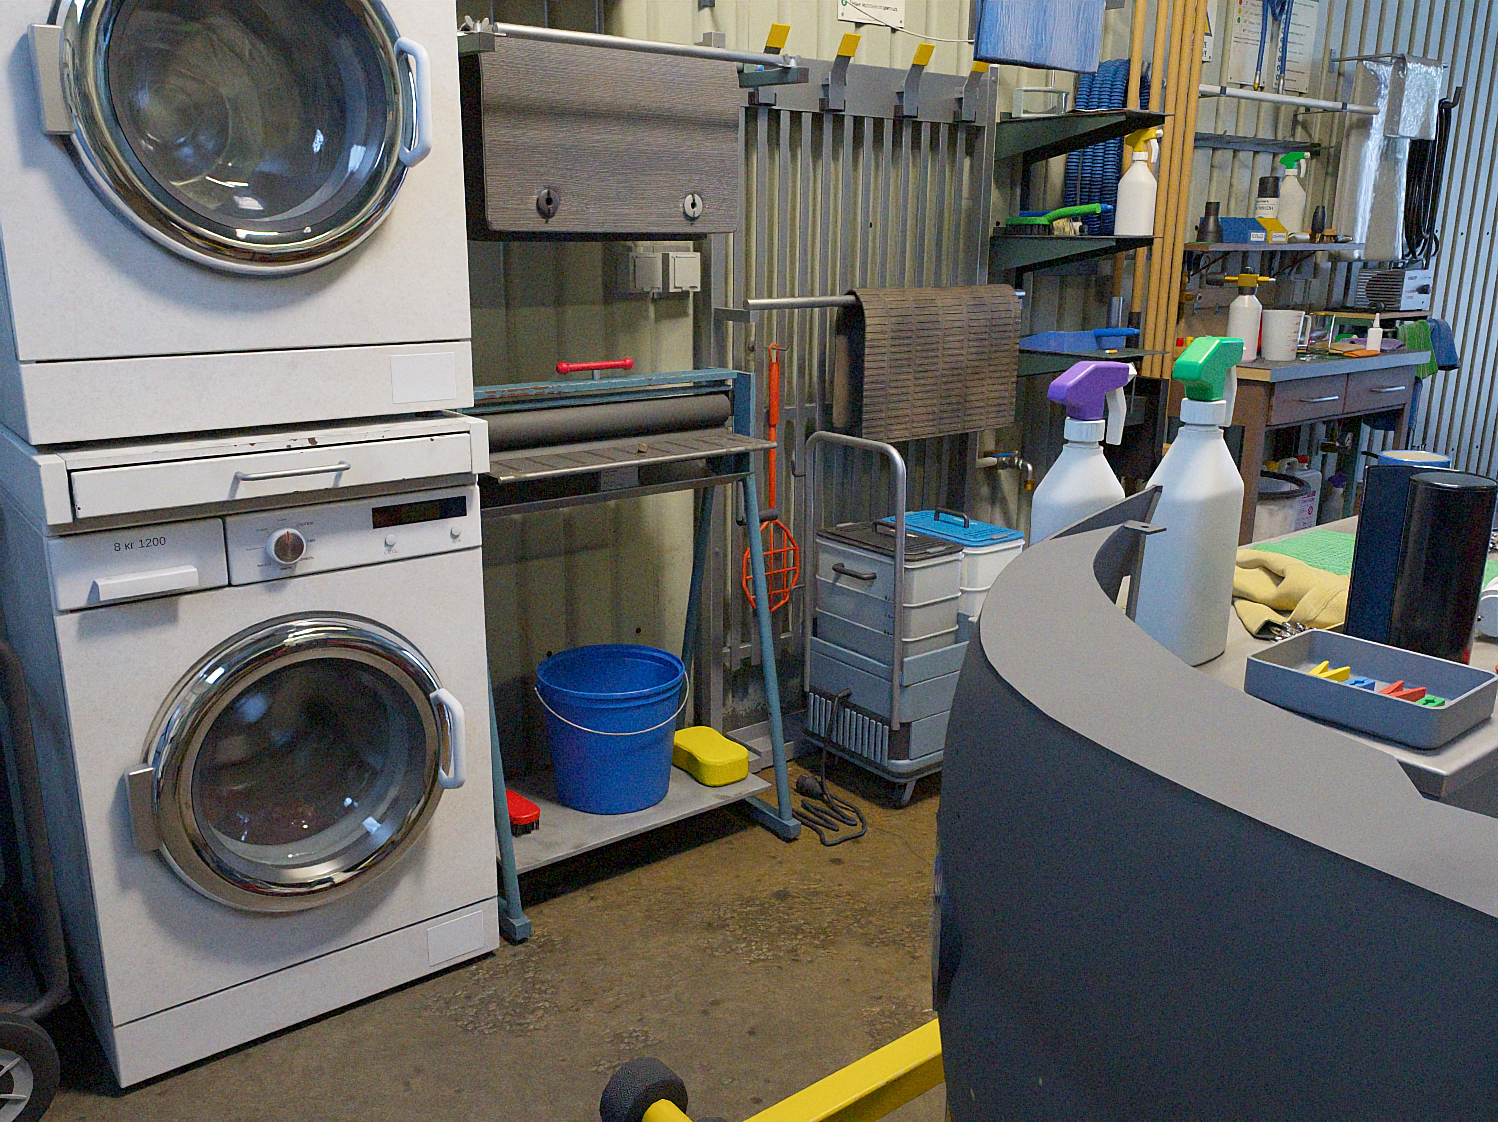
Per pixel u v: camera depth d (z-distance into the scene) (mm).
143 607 1660
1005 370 3066
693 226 2291
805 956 2150
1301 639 1055
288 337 1702
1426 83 4101
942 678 2639
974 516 3481
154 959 1769
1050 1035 502
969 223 3225
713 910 2293
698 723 3028
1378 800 423
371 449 1758
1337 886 382
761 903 2317
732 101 2285
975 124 3061
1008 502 3559
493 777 2151
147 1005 1777
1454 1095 345
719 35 2560
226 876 1760
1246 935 405
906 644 2584
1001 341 3036
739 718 3101
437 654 1943
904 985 2070
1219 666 1076
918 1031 916
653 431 2385
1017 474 3558
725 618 2996
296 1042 1912
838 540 2680
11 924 1936
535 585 2650
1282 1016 390
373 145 1688
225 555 1710
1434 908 358
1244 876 409
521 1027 1953
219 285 1634
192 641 1709
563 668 2538
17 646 1935
